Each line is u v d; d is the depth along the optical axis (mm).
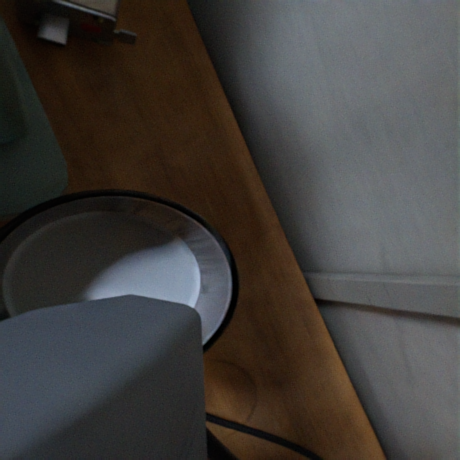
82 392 51
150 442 65
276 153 294
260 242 290
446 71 167
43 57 260
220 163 286
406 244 221
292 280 295
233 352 280
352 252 264
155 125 276
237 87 305
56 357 59
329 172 252
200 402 97
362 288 249
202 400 99
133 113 272
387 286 229
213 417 269
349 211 250
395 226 222
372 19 187
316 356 296
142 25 277
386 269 243
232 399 278
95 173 264
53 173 216
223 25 290
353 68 206
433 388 253
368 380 314
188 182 279
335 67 215
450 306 196
